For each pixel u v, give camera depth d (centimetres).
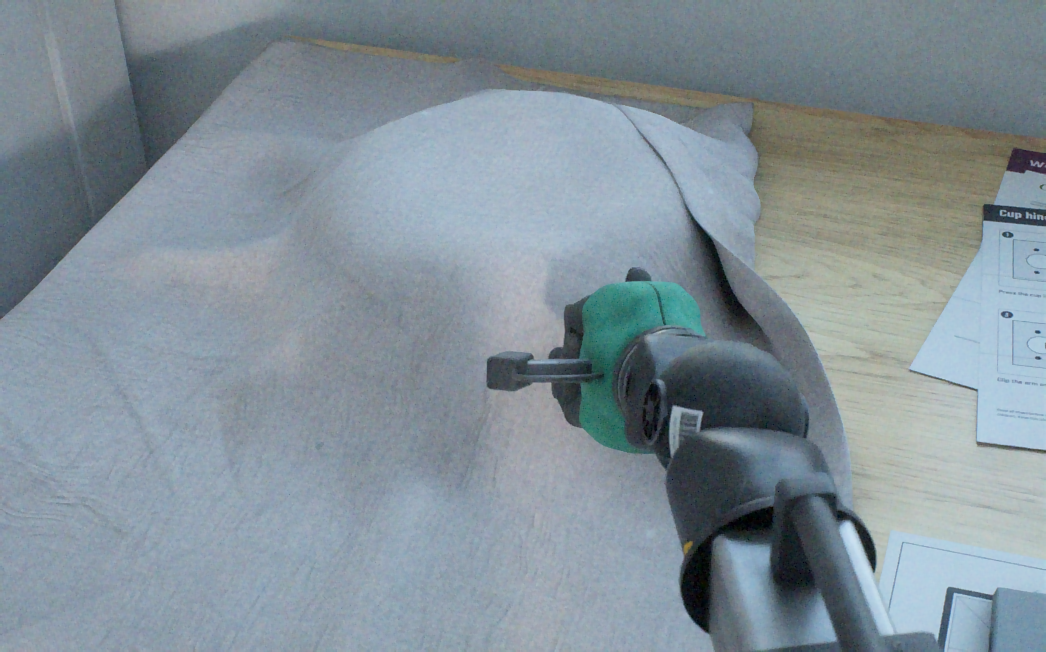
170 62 176.8
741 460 70.8
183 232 135.6
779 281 127.7
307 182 133.1
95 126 168.6
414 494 108.0
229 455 113.5
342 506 108.7
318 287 117.3
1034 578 102.1
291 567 104.8
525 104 129.1
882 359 119.7
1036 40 143.7
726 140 139.9
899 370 118.7
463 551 105.4
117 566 105.5
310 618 101.0
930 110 150.9
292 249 123.9
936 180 138.3
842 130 145.2
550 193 119.8
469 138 126.3
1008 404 114.9
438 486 109.0
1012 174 138.5
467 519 107.5
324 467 111.4
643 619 100.5
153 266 129.9
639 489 108.8
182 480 111.8
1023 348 119.8
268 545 105.9
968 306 124.1
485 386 111.0
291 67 157.4
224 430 115.3
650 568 103.8
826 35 149.9
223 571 104.7
